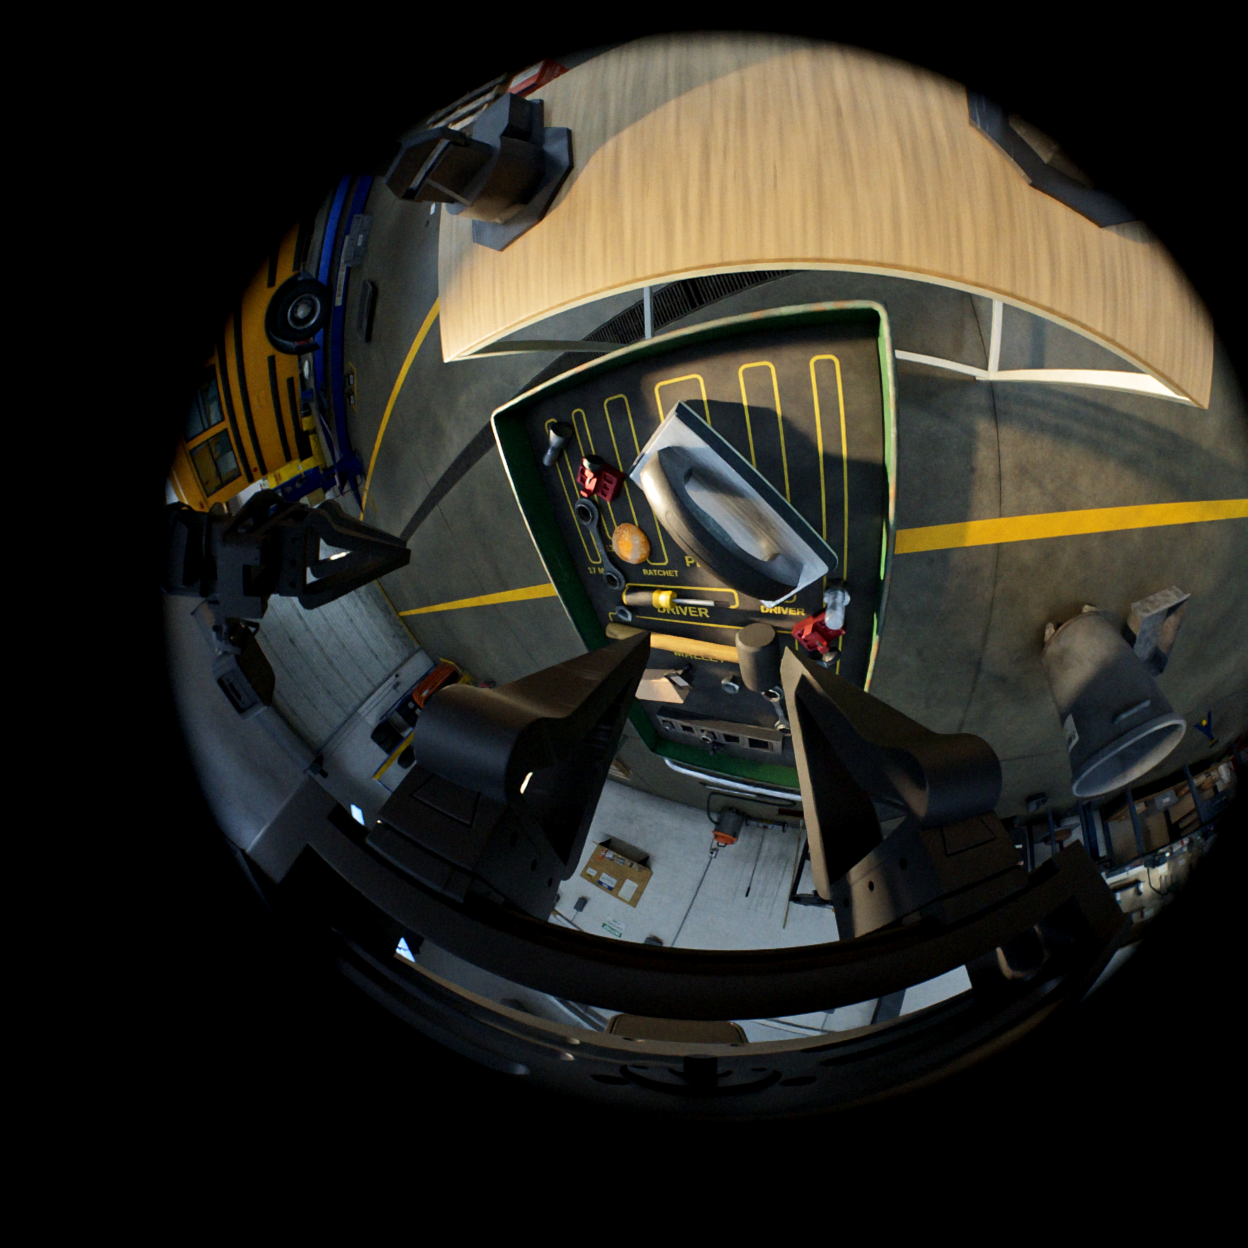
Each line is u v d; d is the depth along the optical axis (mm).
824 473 299
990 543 955
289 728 2358
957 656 1263
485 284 257
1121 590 731
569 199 172
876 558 328
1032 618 1012
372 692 4753
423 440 1748
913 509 1019
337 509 114
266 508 62
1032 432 688
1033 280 109
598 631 569
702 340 257
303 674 3149
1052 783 1485
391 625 5563
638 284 252
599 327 995
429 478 1971
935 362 640
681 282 823
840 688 79
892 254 154
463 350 332
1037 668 1110
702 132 105
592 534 435
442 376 1350
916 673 1402
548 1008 1265
